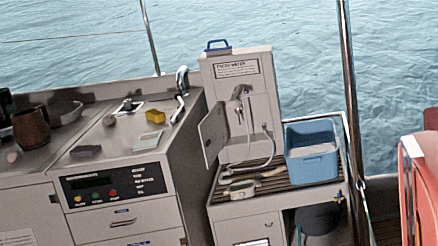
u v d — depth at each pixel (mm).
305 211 2272
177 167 1844
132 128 1961
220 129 2321
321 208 2285
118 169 1703
